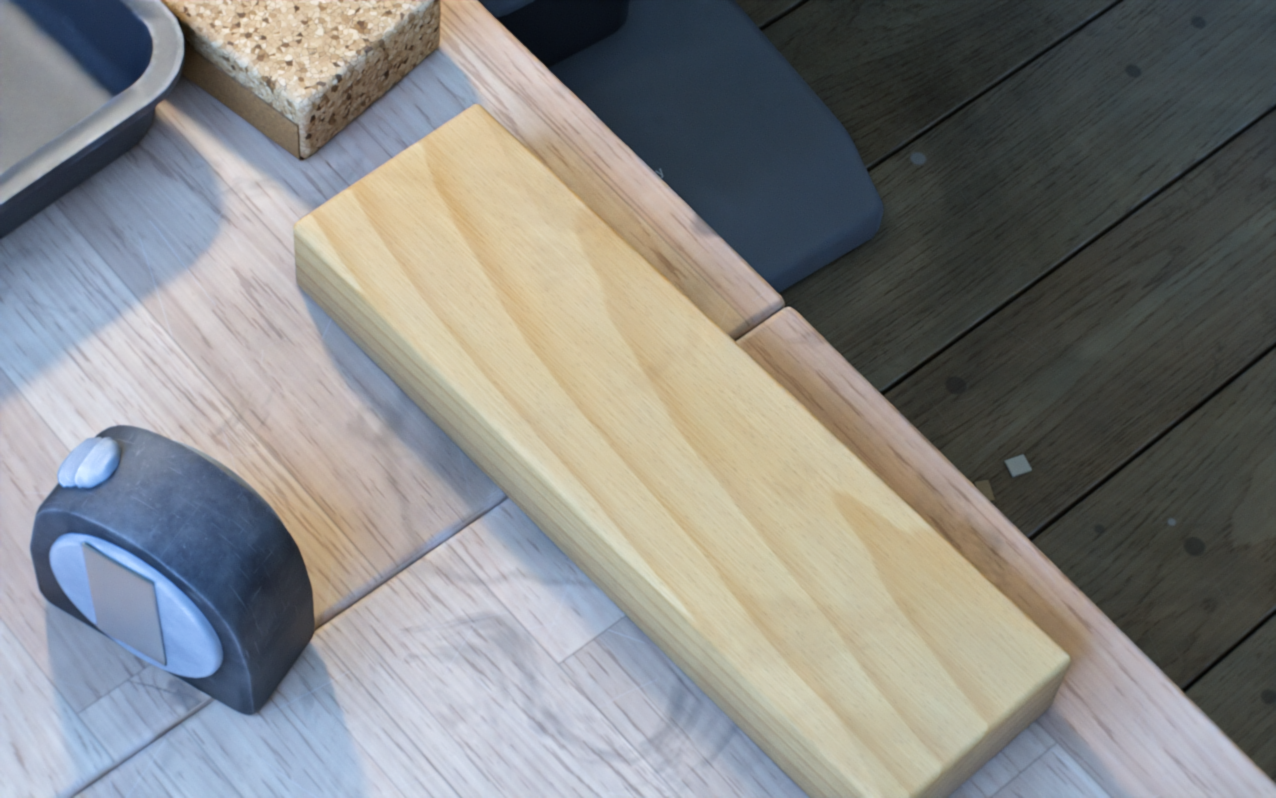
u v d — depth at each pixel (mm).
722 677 721
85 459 688
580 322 764
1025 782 730
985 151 1991
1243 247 1961
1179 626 1788
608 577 742
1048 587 763
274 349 788
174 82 797
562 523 745
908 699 708
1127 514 1832
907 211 1956
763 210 1872
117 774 713
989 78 2029
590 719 732
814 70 2021
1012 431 1862
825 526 734
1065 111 2017
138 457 689
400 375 776
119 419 772
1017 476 1842
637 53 1911
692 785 723
